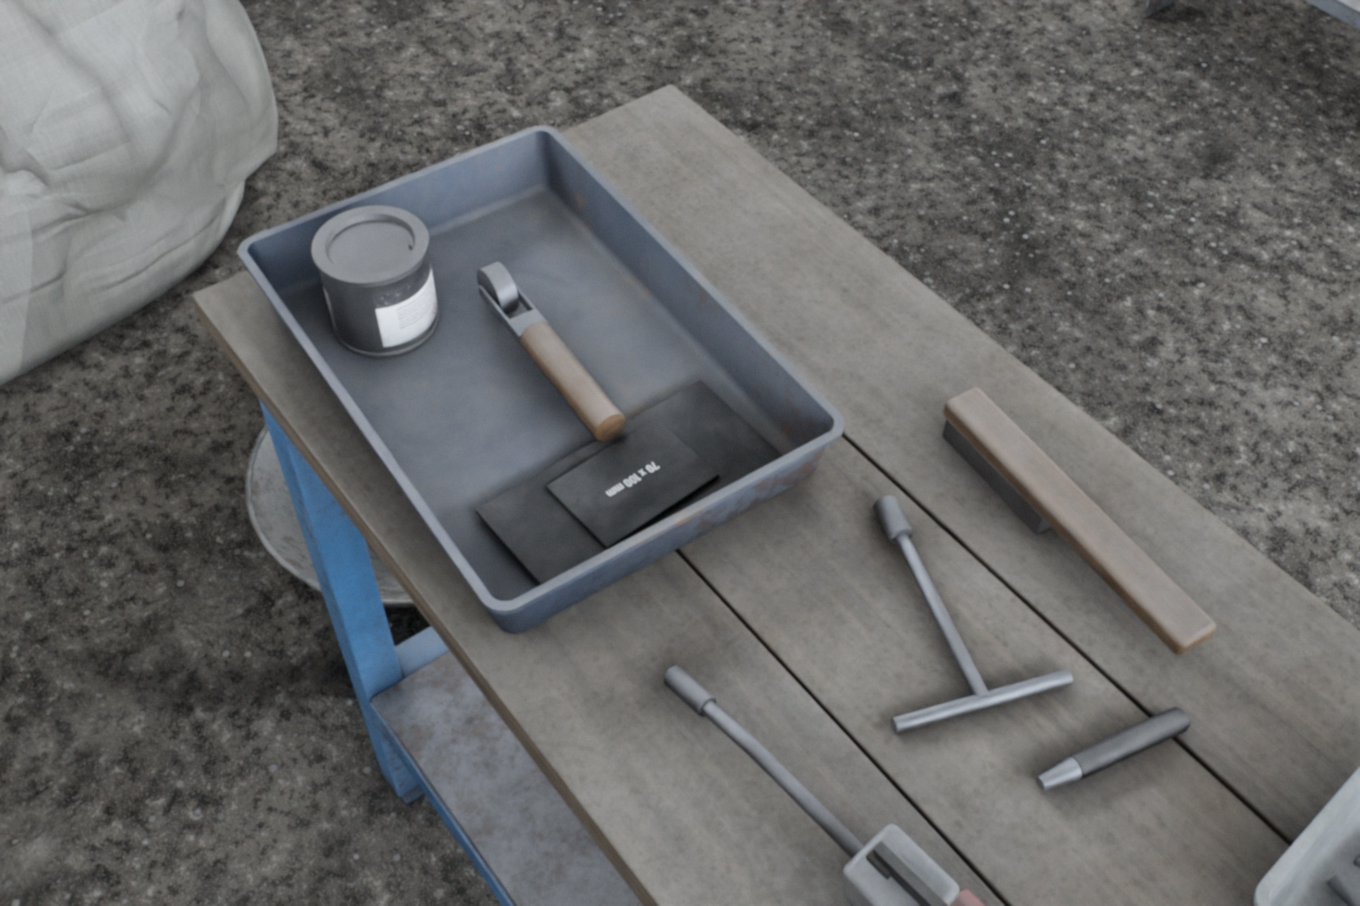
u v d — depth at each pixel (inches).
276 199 94.88
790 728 33.84
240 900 63.20
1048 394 41.03
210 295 43.44
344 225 40.84
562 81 103.95
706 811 32.42
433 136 99.52
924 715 33.65
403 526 37.69
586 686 34.54
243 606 73.48
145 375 84.18
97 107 74.40
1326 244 92.91
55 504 77.75
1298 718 34.12
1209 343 86.79
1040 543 37.50
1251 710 34.25
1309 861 31.07
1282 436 81.87
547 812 55.98
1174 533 37.76
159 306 88.04
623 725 33.85
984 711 34.21
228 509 77.64
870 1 111.32
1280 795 32.79
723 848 31.83
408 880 63.88
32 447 80.42
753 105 102.25
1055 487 36.93
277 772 67.32
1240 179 97.25
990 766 33.25
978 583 36.68
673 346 42.05
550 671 34.81
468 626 35.65
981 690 34.01
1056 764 32.82
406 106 101.78
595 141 48.59
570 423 40.01
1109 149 99.29
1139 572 35.17
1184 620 34.25
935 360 41.88
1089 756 32.76
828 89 103.62
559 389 39.66
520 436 39.67
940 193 95.95
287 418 40.18
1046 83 104.37
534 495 37.89
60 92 73.26
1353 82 104.82
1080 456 39.49
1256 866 31.69
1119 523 37.96
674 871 31.47
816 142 99.49
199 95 80.38
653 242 42.21
